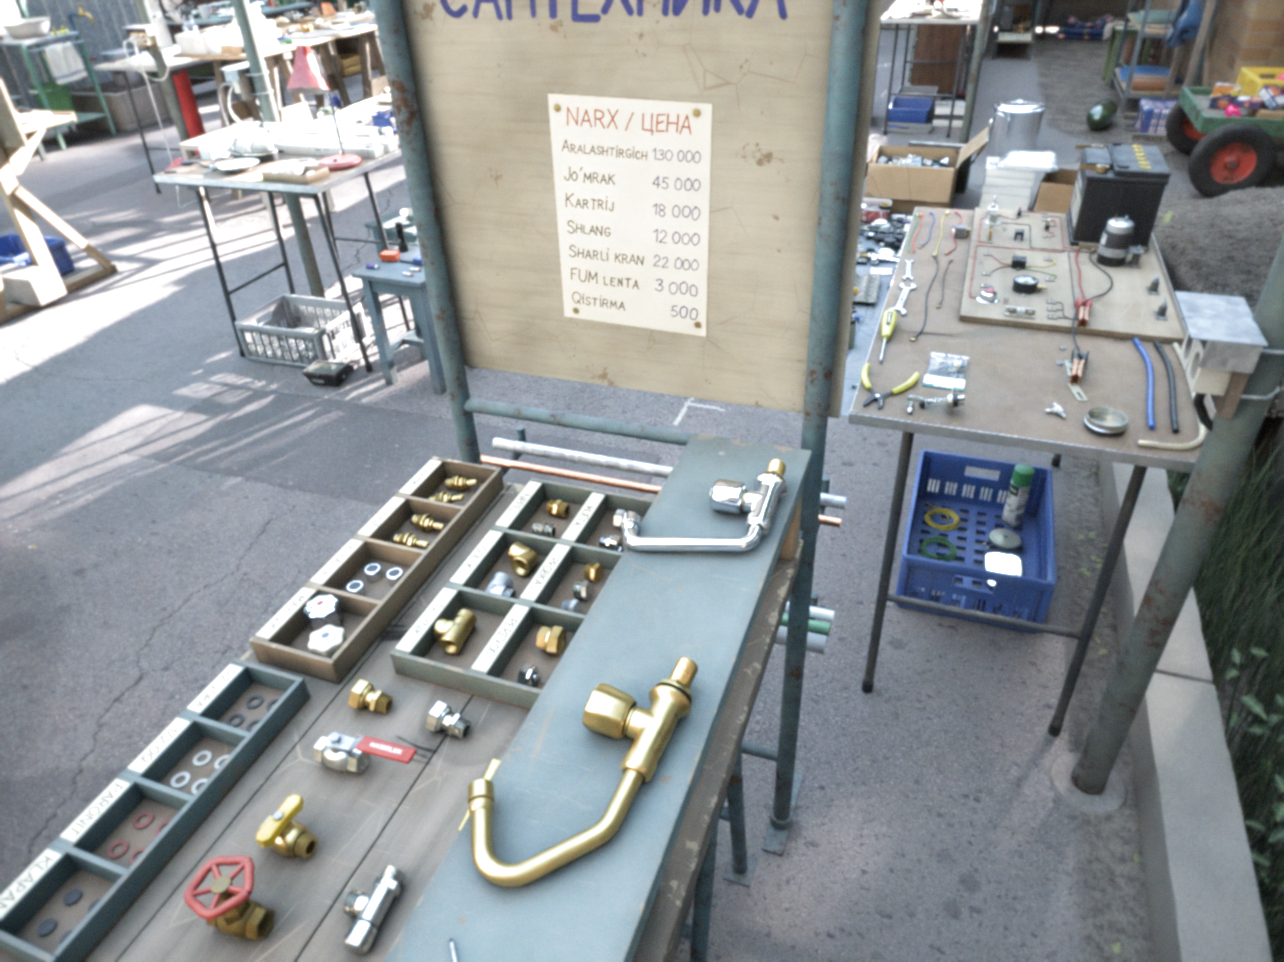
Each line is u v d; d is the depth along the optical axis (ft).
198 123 19.532
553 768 2.352
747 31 3.065
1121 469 7.906
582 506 3.931
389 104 12.961
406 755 2.768
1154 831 5.095
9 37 21.718
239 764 2.885
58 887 2.576
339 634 3.282
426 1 3.402
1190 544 4.382
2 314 12.725
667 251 3.643
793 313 3.605
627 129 3.410
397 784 2.865
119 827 2.750
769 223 3.427
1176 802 5.084
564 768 2.351
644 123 3.373
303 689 3.145
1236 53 17.552
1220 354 3.677
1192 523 4.326
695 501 3.342
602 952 1.938
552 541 3.729
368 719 3.097
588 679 2.612
